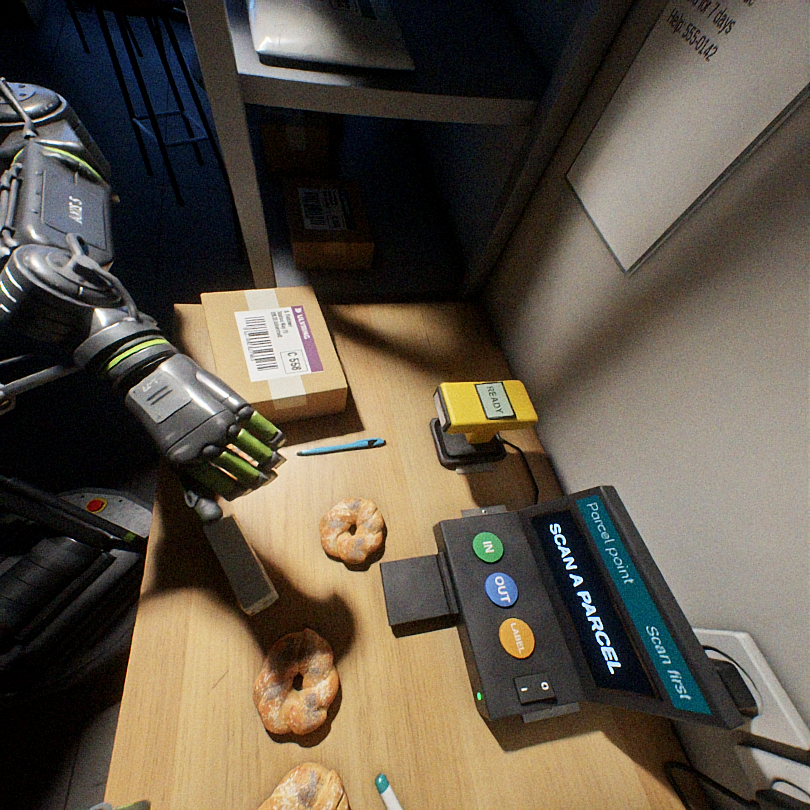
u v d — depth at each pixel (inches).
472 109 21.63
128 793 16.03
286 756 17.00
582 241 21.50
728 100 14.58
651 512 18.85
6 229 13.47
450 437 24.83
